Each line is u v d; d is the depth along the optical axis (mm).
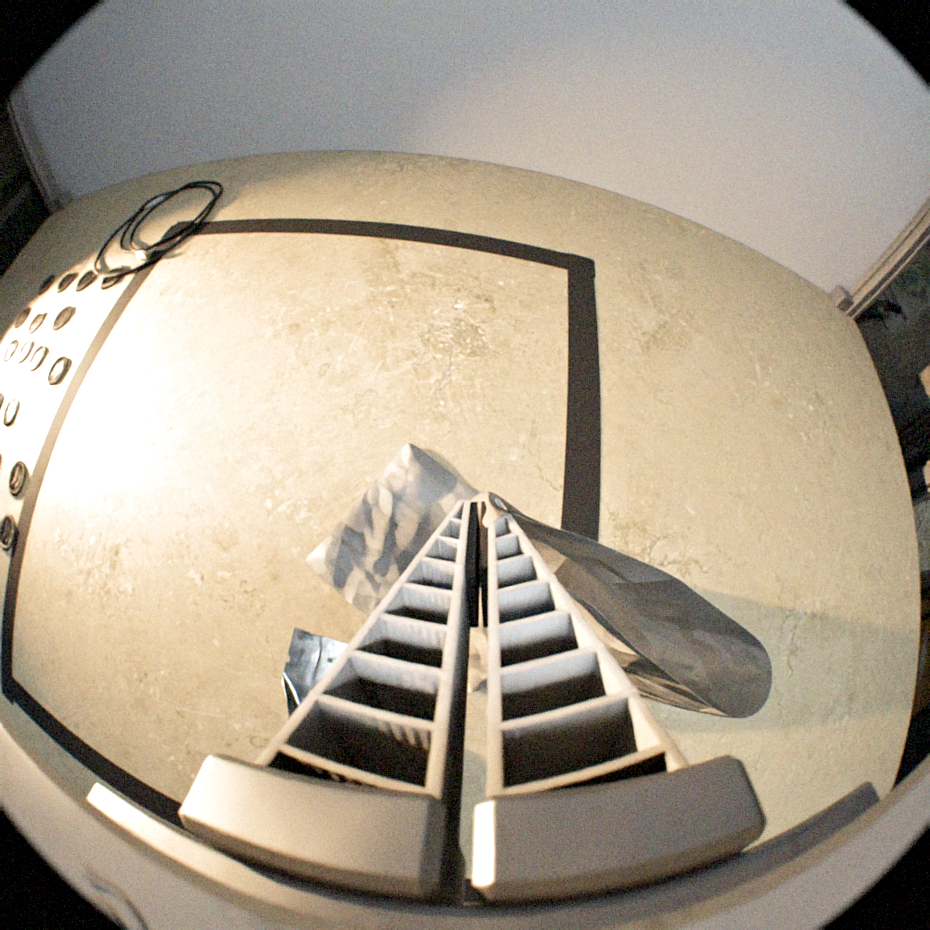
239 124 429
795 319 477
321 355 345
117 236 402
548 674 52
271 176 464
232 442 304
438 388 344
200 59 286
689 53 269
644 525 317
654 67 309
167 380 318
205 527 274
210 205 420
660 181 482
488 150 494
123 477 276
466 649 73
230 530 276
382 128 466
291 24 274
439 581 81
